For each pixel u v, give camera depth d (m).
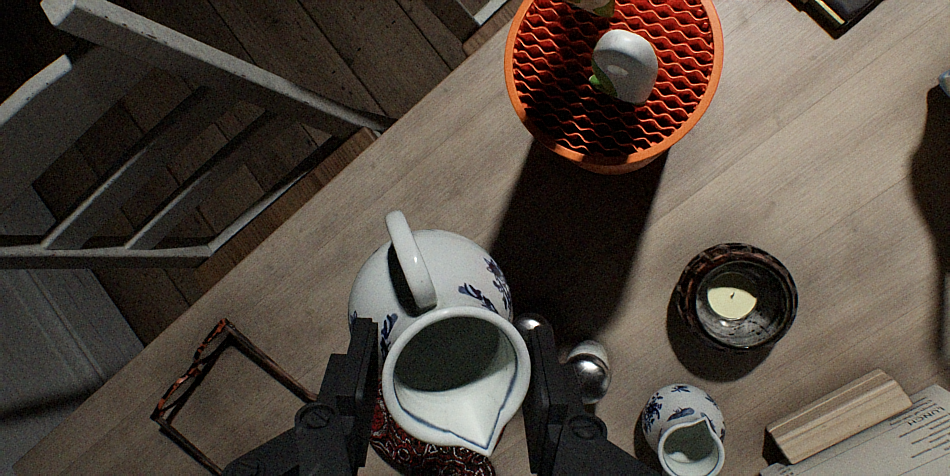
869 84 0.479
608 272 0.537
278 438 0.163
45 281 1.452
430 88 1.336
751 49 0.497
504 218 0.555
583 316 0.545
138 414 0.668
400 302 0.203
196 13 1.460
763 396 0.514
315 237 0.602
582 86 0.320
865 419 0.468
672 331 0.527
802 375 0.505
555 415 0.172
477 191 0.560
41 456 0.704
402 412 0.185
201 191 0.828
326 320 0.605
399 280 0.211
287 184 0.955
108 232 1.565
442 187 0.567
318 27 1.397
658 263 0.526
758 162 0.502
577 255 0.542
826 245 0.494
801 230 0.498
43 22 1.567
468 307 0.181
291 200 0.931
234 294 0.628
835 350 0.498
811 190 0.494
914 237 0.479
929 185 0.474
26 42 1.584
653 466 0.539
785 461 0.496
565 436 0.163
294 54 1.407
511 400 0.192
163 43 0.553
